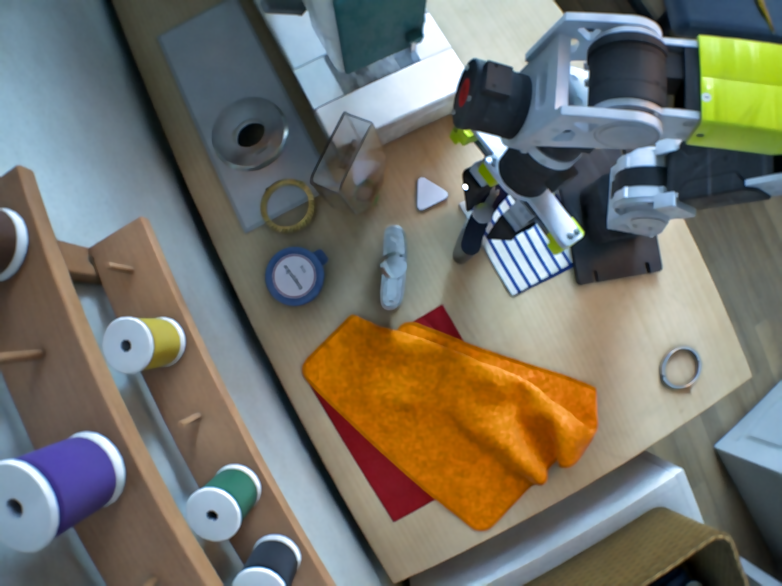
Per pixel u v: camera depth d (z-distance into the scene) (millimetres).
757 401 1335
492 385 584
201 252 602
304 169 612
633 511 597
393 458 598
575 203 602
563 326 607
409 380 595
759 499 1209
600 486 684
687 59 265
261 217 610
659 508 584
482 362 602
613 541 571
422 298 609
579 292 609
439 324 606
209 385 296
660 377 604
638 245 600
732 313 1347
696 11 898
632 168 460
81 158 375
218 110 616
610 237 555
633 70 265
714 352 605
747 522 1319
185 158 616
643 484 623
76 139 379
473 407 590
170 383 296
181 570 174
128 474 175
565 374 605
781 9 900
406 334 593
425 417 597
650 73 264
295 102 619
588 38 300
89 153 395
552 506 705
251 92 617
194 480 320
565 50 299
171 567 174
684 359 605
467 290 609
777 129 243
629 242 600
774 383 1338
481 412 590
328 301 608
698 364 599
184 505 291
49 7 421
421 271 610
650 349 606
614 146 307
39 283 178
